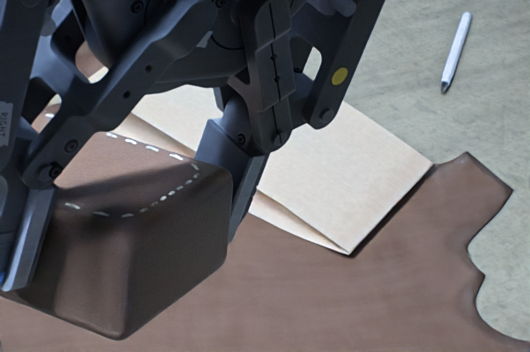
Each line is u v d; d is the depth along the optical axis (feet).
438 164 3.483
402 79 3.801
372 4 1.357
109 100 1.170
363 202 3.234
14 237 1.247
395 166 3.370
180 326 2.853
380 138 3.427
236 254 3.069
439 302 3.051
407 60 3.887
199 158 1.440
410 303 3.032
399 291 3.059
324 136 3.360
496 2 4.258
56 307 1.301
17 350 2.722
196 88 3.370
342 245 3.104
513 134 3.668
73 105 1.177
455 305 3.052
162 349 2.791
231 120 1.404
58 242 1.270
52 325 2.794
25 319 2.795
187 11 1.154
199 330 2.853
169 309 2.889
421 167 3.405
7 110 1.121
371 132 3.432
